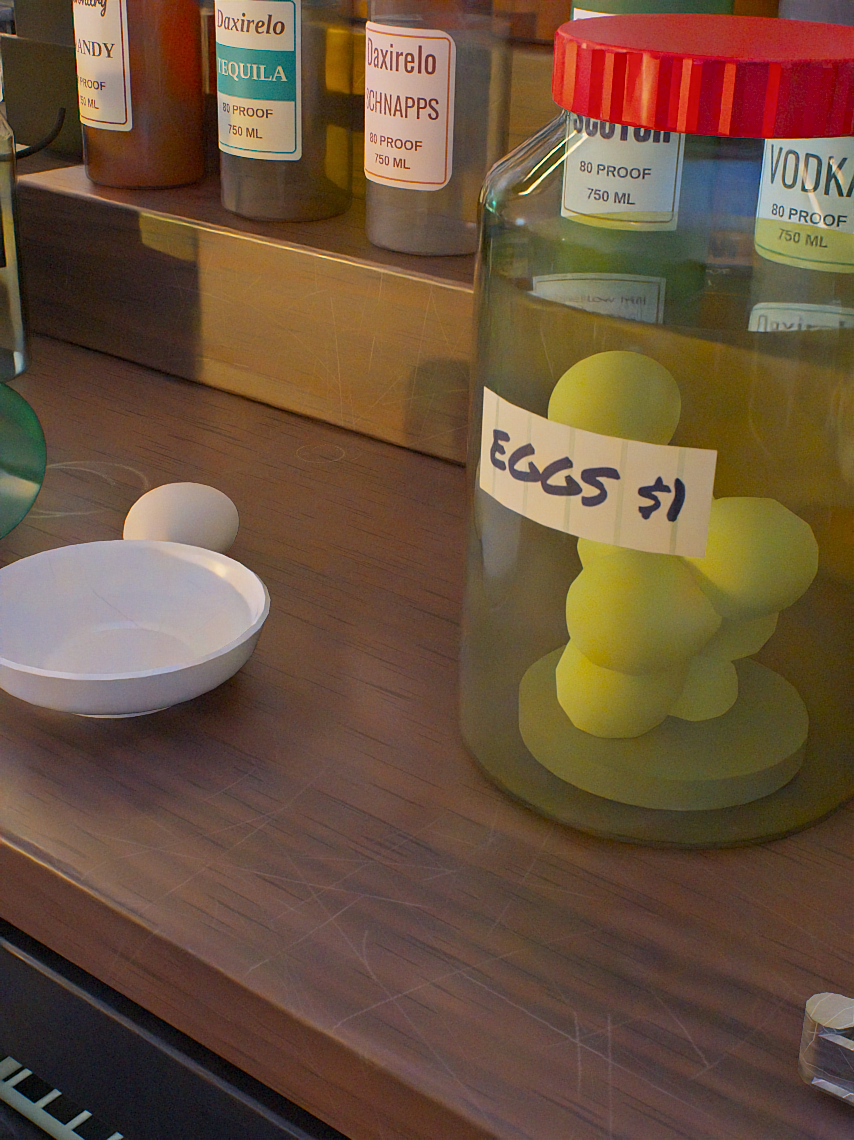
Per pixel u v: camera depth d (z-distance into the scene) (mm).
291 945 487
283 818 548
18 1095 766
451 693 629
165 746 588
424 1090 437
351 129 966
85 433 877
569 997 469
